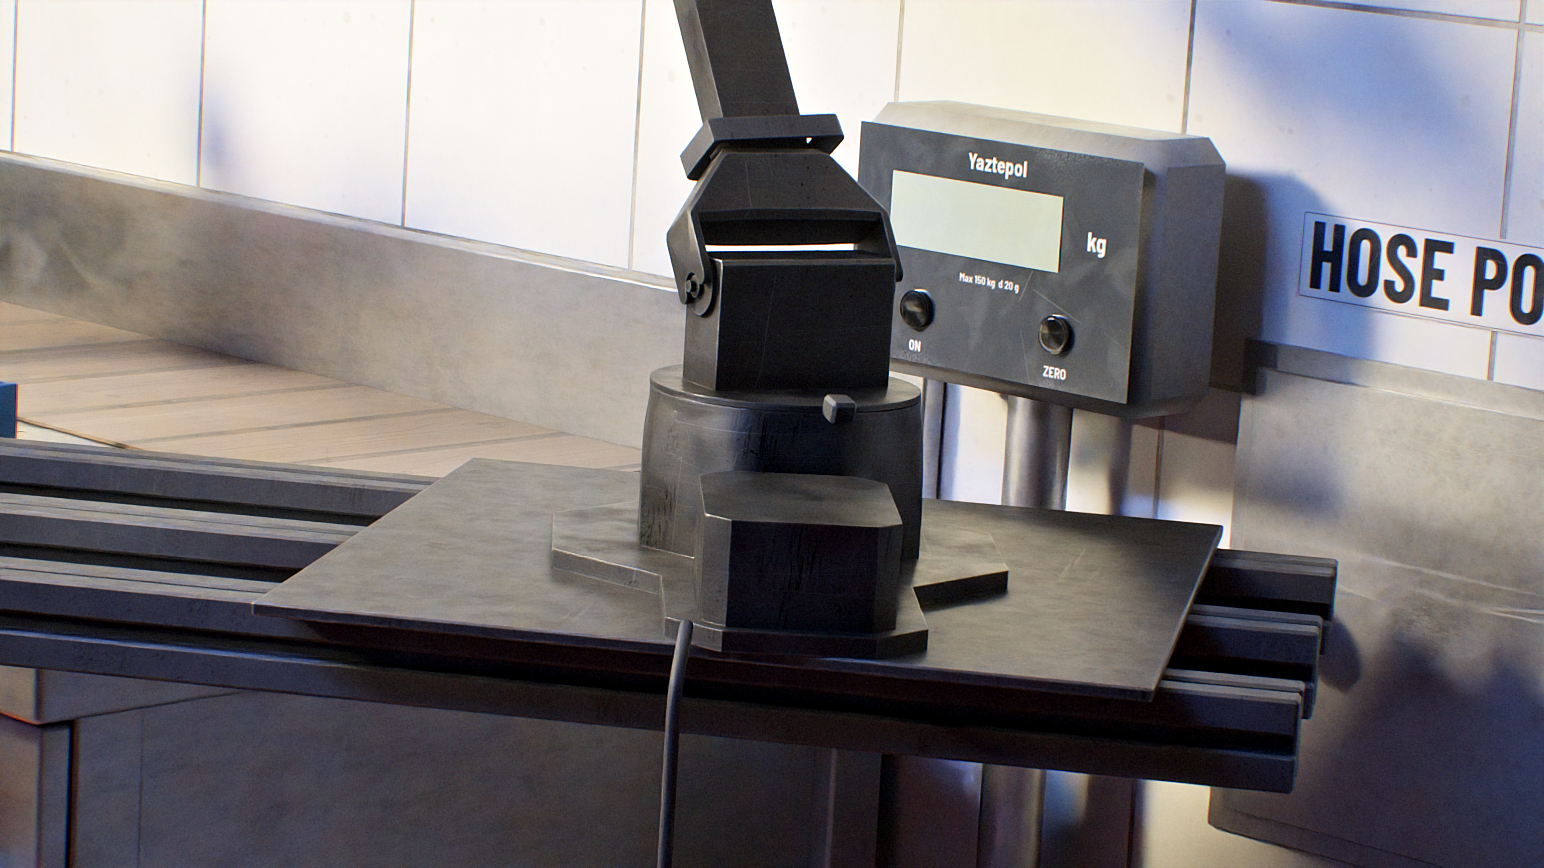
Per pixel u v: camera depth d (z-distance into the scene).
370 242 2.640
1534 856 2.094
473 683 1.839
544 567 1.925
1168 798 2.263
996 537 2.058
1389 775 2.150
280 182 2.723
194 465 2.151
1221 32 2.196
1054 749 1.799
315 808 2.098
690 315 1.943
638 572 1.888
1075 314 2.158
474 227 2.600
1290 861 2.210
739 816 2.319
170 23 2.786
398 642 1.841
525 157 2.564
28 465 2.155
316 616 1.814
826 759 2.350
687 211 1.928
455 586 1.873
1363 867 2.174
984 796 2.271
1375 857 2.168
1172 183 2.130
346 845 2.117
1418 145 2.117
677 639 1.750
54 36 2.873
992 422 2.326
